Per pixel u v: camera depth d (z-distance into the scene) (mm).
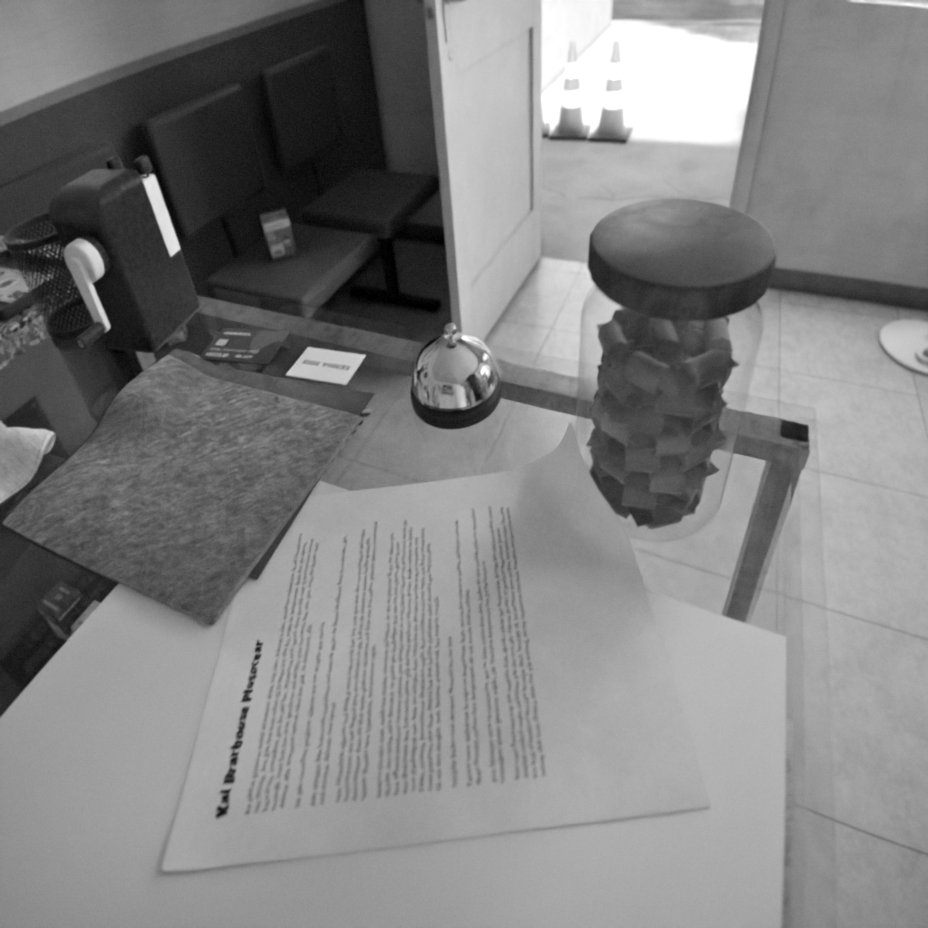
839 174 2131
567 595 358
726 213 333
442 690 322
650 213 342
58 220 538
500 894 255
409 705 317
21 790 301
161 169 1675
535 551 383
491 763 293
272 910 257
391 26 2556
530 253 2670
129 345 604
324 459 457
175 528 416
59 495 453
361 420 493
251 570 389
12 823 289
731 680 313
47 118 1443
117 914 259
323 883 263
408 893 258
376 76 2707
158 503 437
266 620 363
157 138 1636
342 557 393
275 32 2104
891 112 1966
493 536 395
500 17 1945
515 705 312
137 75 1648
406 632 349
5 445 481
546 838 268
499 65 2036
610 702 309
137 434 494
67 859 276
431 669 331
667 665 321
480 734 303
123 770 305
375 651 342
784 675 312
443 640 343
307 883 263
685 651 326
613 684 316
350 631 353
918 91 1901
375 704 319
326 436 476
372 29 2599
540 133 2502
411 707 316
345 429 481
